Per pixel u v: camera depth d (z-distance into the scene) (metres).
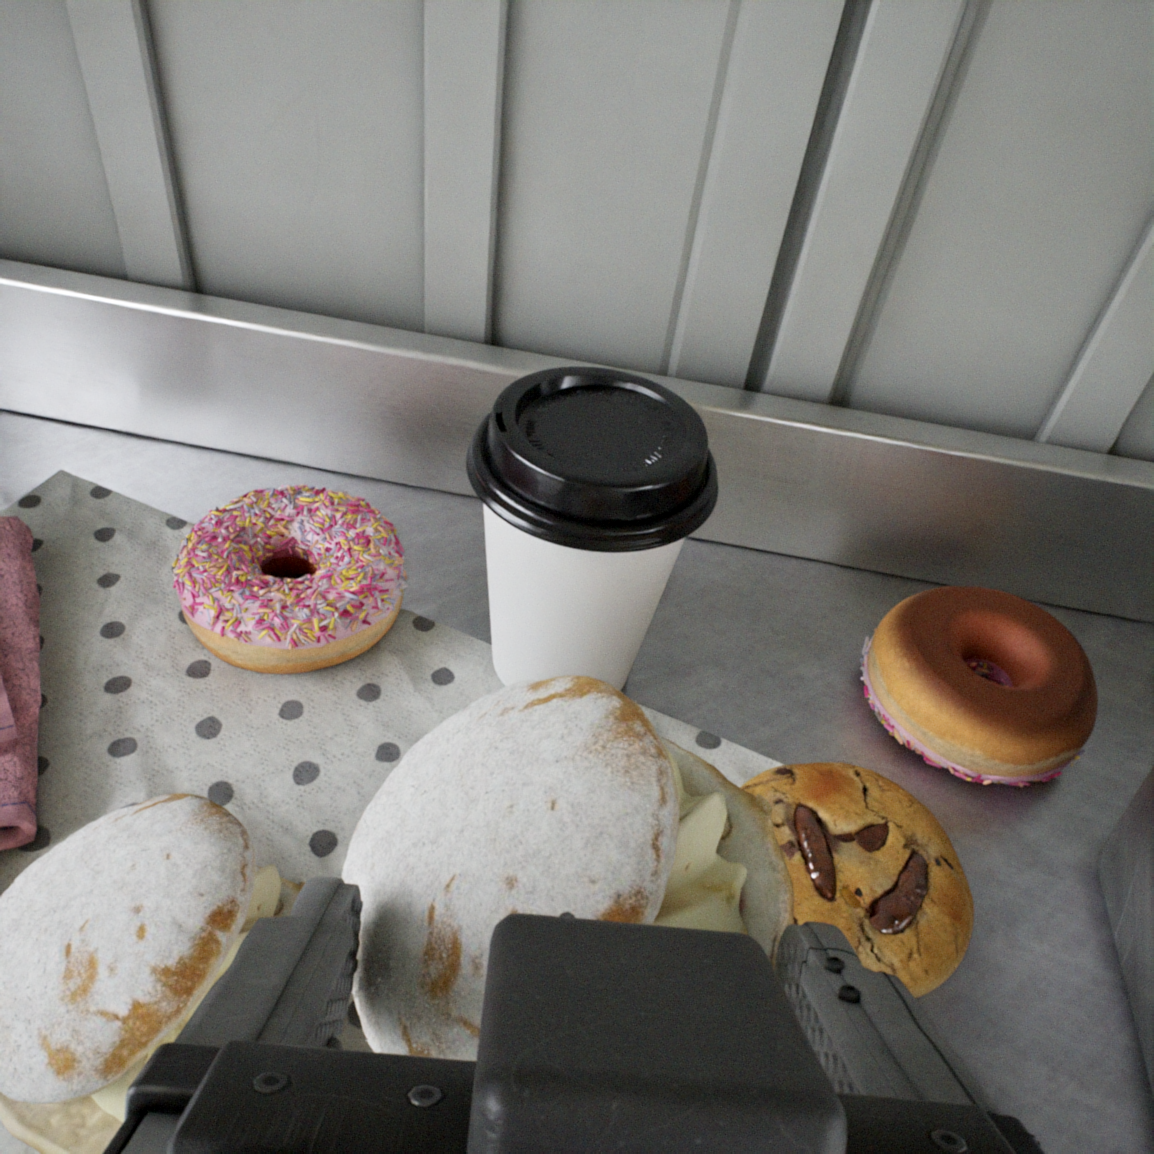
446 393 0.469
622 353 0.474
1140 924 0.341
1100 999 0.350
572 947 0.106
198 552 0.409
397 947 0.198
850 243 0.412
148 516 0.478
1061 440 0.457
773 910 0.219
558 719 0.206
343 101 0.415
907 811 0.378
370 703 0.410
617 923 0.114
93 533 0.466
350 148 0.428
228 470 0.509
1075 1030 0.341
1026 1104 0.322
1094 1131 0.318
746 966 0.106
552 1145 0.081
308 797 0.376
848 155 0.388
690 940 0.111
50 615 0.427
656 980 0.101
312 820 0.369
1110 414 0.444
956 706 0.393
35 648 0.399
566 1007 0.093
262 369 0.477
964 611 0.430
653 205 0.423
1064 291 0.418
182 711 0.398
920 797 0.404
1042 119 0.375
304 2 0.391
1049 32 0.355
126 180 0.448
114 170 0.446
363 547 0.423
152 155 0.438
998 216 0.402
